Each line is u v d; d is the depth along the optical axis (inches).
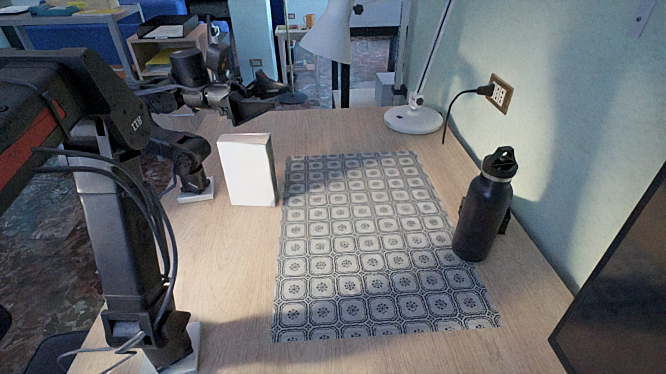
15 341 52.78
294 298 24.47
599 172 23.36
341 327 22.63
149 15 107.82
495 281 25.50
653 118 19.46
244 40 121.58
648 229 11.87
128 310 16.49
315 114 49.30
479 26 38.73
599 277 14.07
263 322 23.02
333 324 22.81
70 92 11.83
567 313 16.04
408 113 46.01
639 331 12.41
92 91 12.42
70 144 13.97
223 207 32.75
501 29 34.34
